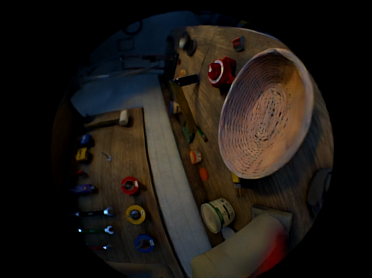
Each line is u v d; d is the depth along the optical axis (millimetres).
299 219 110
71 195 268
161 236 343
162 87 888
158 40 1200
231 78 202
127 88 787
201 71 349
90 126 475
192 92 460
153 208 398
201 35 270
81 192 276
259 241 116
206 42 263
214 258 107
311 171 101
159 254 294
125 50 1127
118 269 52
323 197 67
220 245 138
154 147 573
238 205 290
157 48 1349
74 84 532
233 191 309
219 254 113
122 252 247
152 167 512
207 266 93
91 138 445
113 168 423
